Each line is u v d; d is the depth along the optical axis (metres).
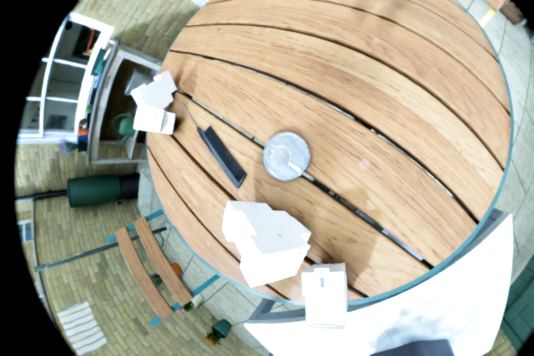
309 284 0.118
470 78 0.094
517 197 0.421
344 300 0.112
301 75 0.162
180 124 0.232
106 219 1.132
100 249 0.641
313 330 0.100
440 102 0.117
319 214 0.169
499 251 0.093
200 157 0.217
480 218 0.107
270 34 0.169
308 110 0.164
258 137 0.184
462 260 0.119
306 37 0.155
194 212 0.232
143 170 1.106
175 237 1.426
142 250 1.363
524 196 0.381
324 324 0.106
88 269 0.572
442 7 0.079
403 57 0.123
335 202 0.163
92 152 0.725
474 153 0.107
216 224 0.217
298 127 0.169
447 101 0.114
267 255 0.096
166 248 1.551
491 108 0.088
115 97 0.884
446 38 0.095
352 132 0.152
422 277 0.136
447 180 0.123
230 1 0.188
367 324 0.163
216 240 0.224
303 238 0.145
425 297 0.136
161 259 0.436
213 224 0.219
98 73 0.433
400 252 0.144
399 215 0.143
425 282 0.138
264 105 0.179
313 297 0.119
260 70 0.180
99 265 0.727
